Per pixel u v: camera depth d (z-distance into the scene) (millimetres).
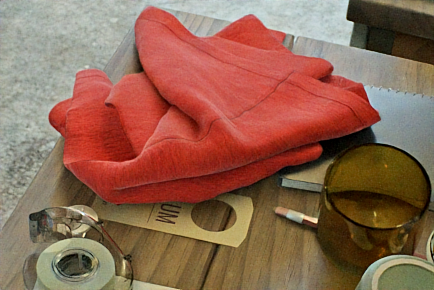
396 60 921
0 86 2243
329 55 918
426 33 1015
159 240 705
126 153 761
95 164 718
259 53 882
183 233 711
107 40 2429
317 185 753
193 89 773
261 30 923
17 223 707
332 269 694
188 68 807
